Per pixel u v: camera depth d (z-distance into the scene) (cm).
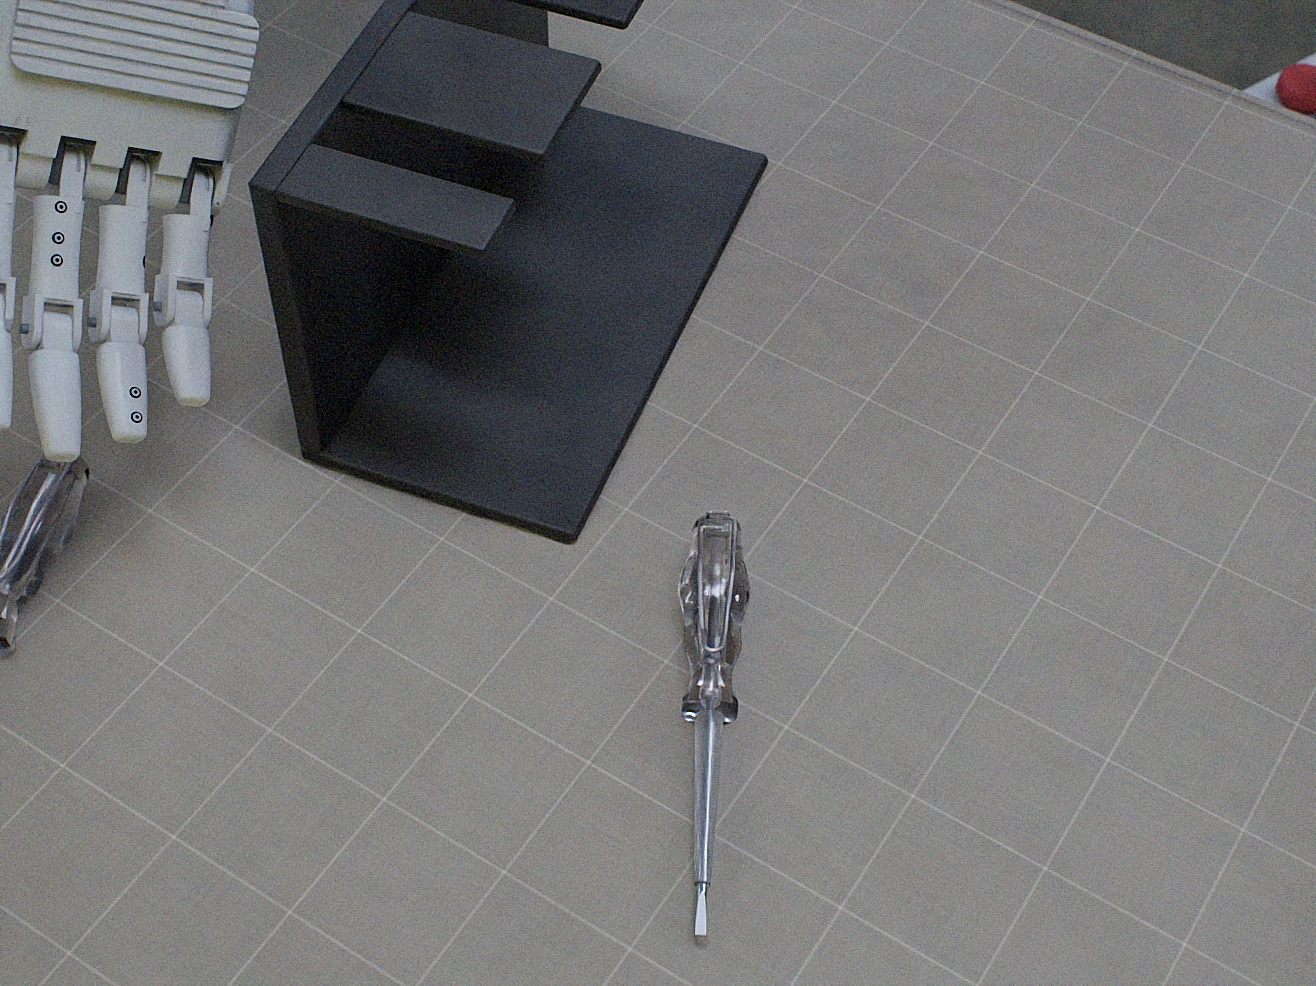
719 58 78.8
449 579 62.4
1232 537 64.0
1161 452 66.2
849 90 77.7
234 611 61.5
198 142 58.1
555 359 67.6
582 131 75.0
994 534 63.9
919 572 62.9
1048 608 62.1
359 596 62.0
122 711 59.2
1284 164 75.3
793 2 81.1
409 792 57.6
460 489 63.9
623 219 72.0
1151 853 56.7
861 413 67.1
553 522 63.2
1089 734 59.2
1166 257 72.0
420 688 59.9
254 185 55.7
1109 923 55.3
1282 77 135.7
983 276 71.3
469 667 60.4
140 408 57.3
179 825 56.8
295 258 58.0
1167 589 62.6
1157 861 56.5
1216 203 73.9
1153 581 62.8
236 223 72.4
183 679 59.9
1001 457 65.9
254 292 70.2
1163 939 55.0
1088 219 73.2
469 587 62.3
